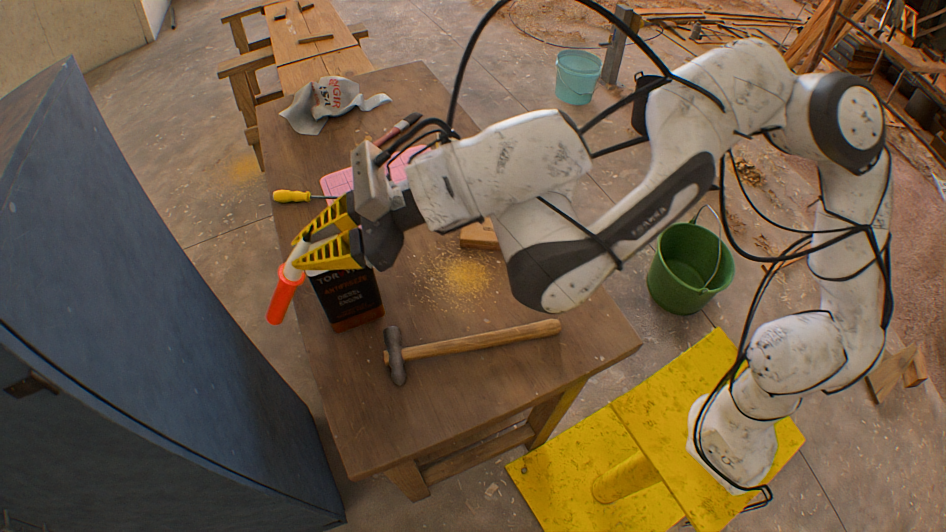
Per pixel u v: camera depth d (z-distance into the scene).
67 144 0.381
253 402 0.885
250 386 0.912
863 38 3.657
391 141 1.169
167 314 0.596
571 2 4.071
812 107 0.360
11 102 0.338
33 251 0.284
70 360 0.305
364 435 0.708
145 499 0.521
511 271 0.463
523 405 0.752
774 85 0.385
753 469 0.647
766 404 0.562
